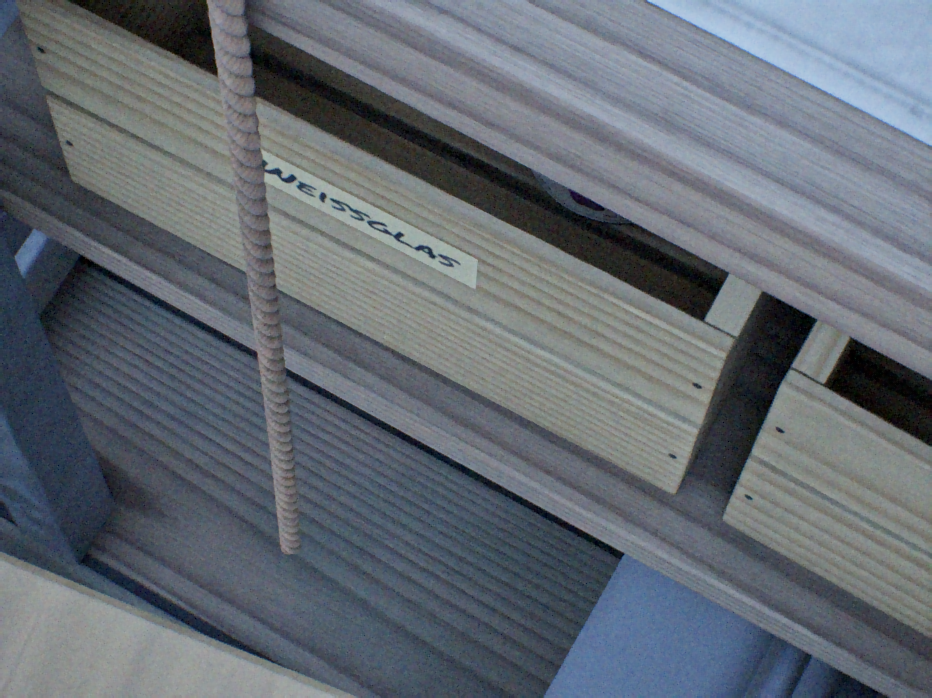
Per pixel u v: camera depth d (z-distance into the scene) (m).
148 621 0.347
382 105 0.913
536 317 0.782
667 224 0.427
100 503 1.258
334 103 0.924
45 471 1.138
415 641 1.268
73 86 0.816
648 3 0.413
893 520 0.771
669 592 1.031
